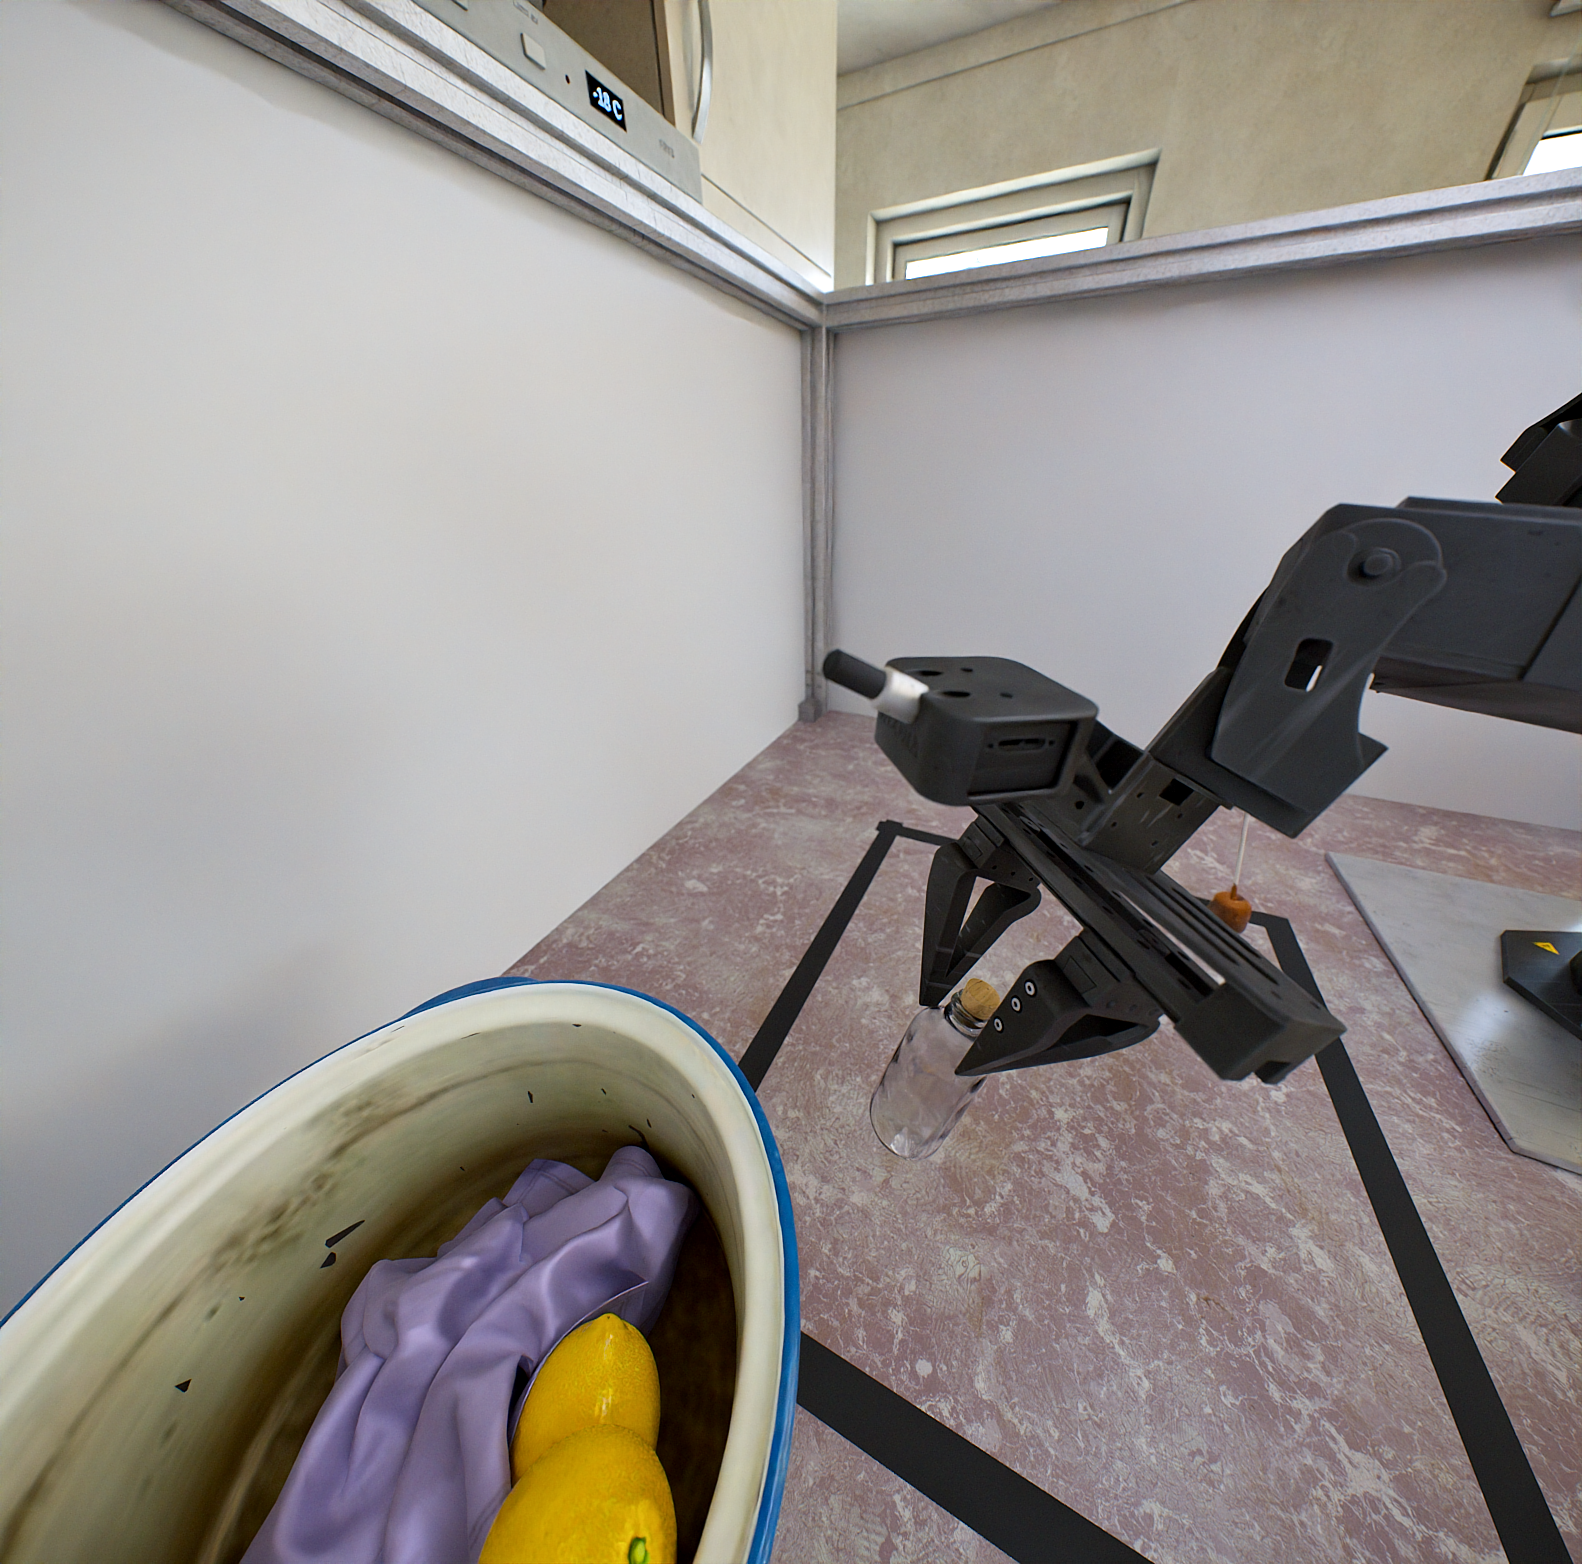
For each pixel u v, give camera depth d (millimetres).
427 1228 331
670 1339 299
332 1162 278
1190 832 179
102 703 267
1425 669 141
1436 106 1277
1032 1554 238
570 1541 152
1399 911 568
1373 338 590
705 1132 279
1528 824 718
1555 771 686
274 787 335
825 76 1034
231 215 273
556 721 525
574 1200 297
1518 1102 395
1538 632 126
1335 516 142
